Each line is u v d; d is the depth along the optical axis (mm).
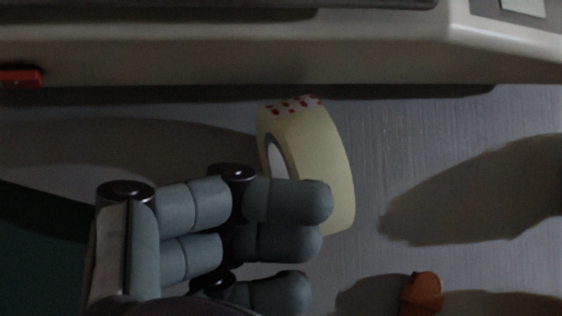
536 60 309
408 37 275
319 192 224
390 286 349
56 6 235
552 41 307
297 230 235
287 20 264
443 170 361
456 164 363
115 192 203
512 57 303
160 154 337
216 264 233
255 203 222
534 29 302
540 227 367
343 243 347
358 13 269
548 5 309
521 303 360
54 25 249
